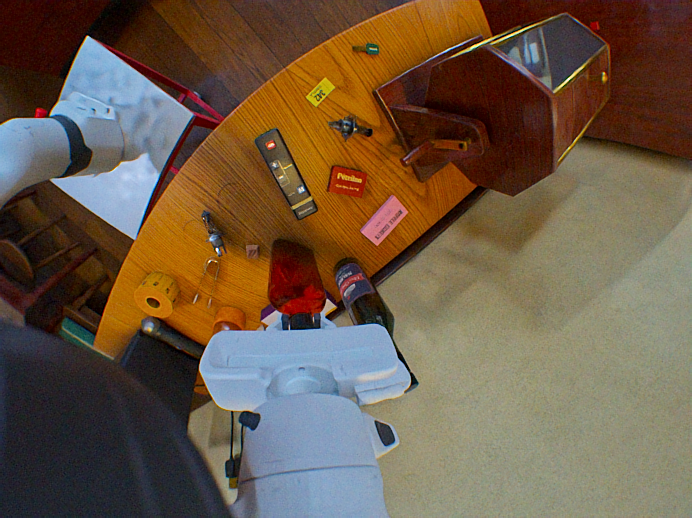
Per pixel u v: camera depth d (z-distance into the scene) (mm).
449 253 436
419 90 290
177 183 263
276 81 240
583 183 282
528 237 325
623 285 153
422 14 223
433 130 250
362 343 187
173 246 309
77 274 810
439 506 141
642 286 128
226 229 334
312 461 63
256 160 294
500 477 131
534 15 194
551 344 200
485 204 451
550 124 114
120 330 338
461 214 478
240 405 128
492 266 347
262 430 79
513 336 248
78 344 583
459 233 452
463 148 206
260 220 348
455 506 132
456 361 283
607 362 127
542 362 195
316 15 678
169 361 376
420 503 156
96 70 153
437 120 226
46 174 112
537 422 151
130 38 400
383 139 342
